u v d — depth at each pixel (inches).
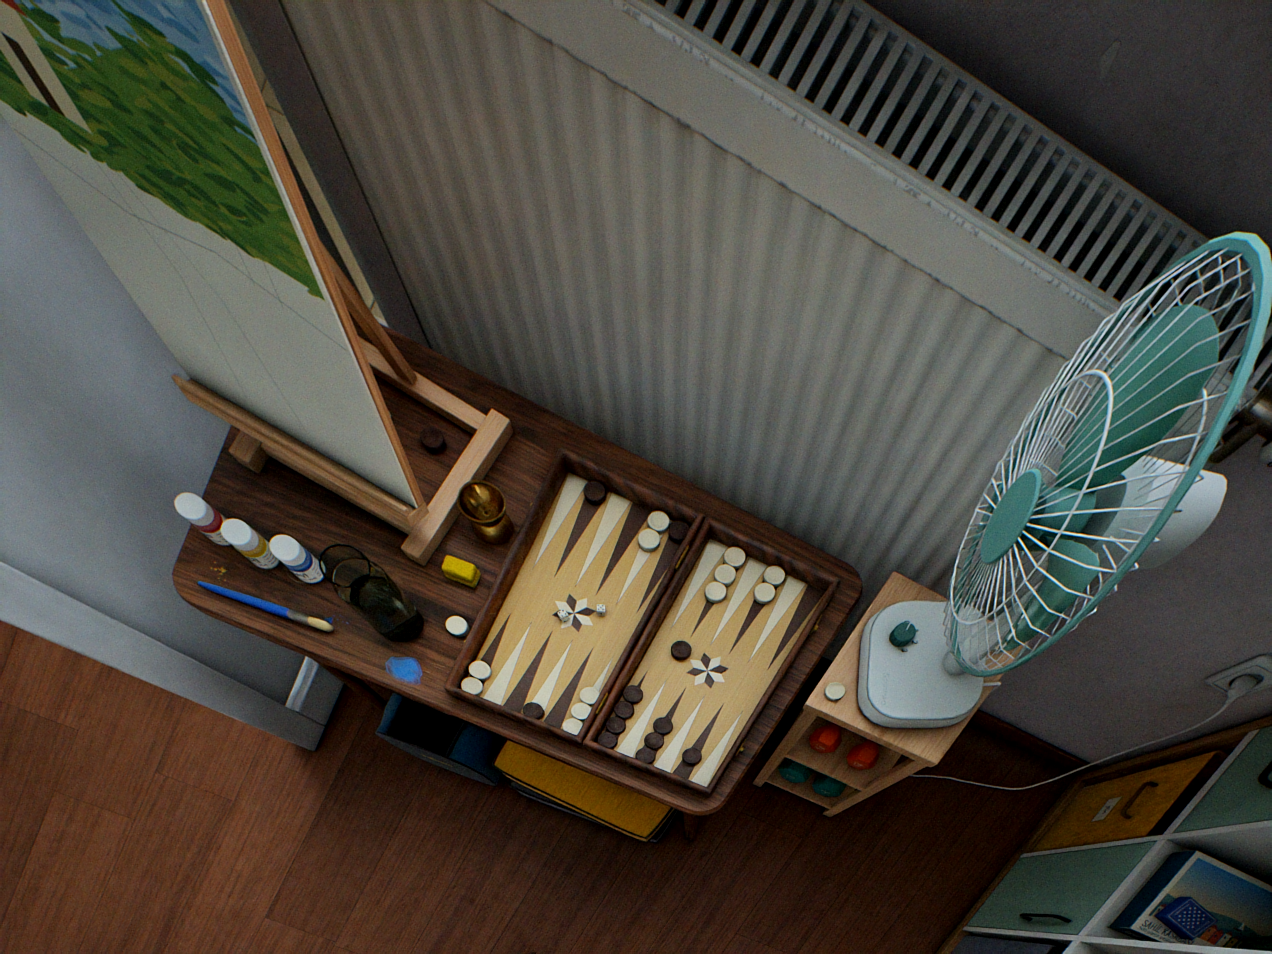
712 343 20.21
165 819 43.41
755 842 46.54
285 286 15.37
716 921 48.13
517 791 44.37
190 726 41.80
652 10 13.10
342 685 41.08
